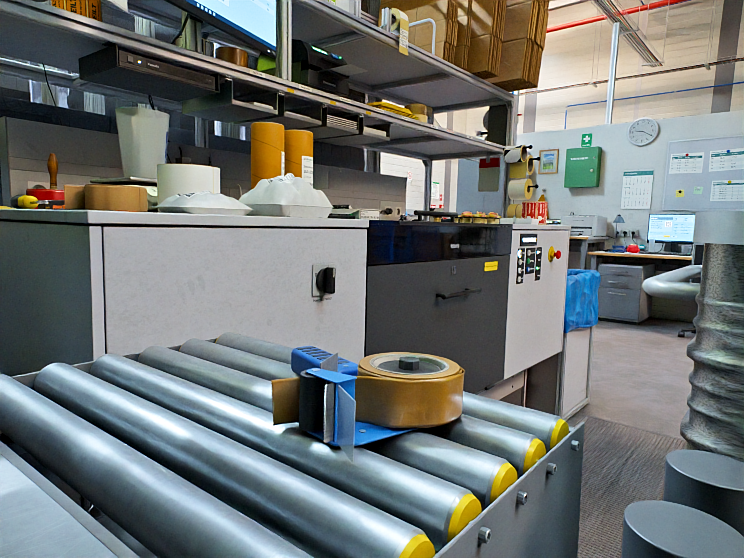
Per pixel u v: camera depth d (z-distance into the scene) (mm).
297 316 1121
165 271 875
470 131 9992
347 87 2000
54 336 889
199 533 341
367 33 2025
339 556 343
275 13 1614
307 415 478
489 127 3225
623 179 5961
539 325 2254
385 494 407
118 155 1709
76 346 834
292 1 1754
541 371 2641
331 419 456
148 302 857
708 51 7559
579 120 8712
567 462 529
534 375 2666
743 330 478
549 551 505
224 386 656
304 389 478
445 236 1570
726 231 480
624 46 8228
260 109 1655
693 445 518
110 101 2498
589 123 8616
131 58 1332
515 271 2007
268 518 389
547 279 2282
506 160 2985
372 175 2732
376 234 1306
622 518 1790
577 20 8643
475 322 1781
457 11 2521
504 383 2448
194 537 340
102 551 315
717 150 5392
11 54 1549
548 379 2621
